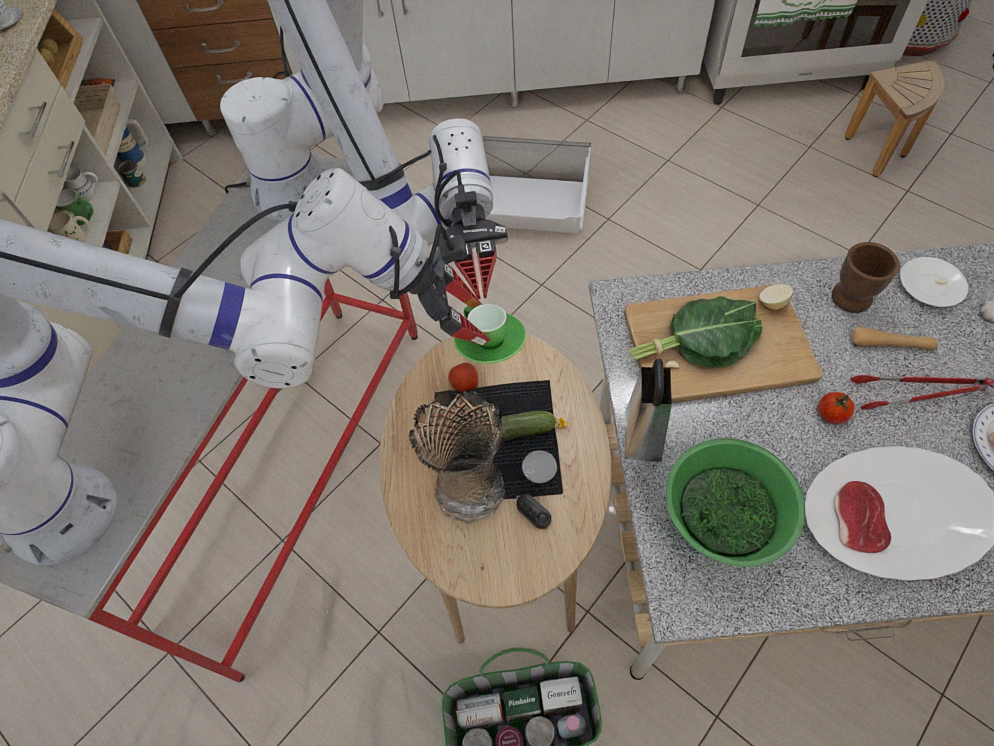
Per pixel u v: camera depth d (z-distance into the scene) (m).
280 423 2.363
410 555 1.329
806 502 1.297
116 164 2.922
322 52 1.166
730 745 1.808
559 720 1.710
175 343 1.587
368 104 1.237
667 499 1.253
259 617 2.031
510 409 1.481
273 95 1.583
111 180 2.521
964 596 1.226
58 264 0.816
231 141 3.124
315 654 1.971
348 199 0.913
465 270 1.214
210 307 0.886
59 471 1.258
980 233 2.656
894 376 1.461
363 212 0.929
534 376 1.524
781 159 2.910
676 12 2.768
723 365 1.454
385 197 1.299
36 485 1.200
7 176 1.909
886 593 1.235
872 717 1.827
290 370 0.926
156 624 2.034
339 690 1.919
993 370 1.458
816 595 1.238
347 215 0.916
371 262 0.967
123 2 2.557
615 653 1.937
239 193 1.830
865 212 2.737
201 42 2.710
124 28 2.638
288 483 2.247
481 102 3.187
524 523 1.352
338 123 1.229
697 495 1.301
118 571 1.330
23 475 1.169
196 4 2.585
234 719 1.893
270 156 1.627
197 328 0.889
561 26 2.777
